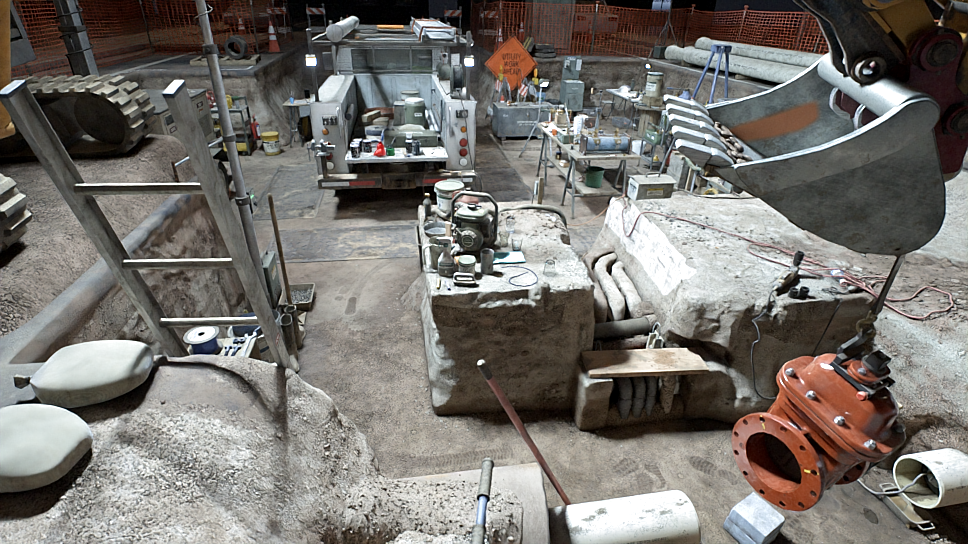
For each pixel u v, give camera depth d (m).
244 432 1.729
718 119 1.868
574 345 3.265
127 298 2.623
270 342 1.897
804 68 8.438
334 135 6.087
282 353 2.002
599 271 4.317
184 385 1.746
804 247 3.681
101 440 1.514
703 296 3.228
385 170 6.558
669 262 3.714
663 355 3.349
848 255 3.556
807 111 1.780
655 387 3.301
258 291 1.755
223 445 1.653
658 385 3.628
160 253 3.019
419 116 7.136
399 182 6.352
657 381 3.631
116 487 1.413
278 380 1.938
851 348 1.841
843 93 1.547
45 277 2.224
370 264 5.361
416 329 4.328
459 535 1.934
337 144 6.144
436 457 3.122
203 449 1.609
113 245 1.598
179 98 1.236
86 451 1.447
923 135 1.222
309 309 4.564
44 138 1.317
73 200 1.396
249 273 1.676
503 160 8.953
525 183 7.849
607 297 4.046
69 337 2.153
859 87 1.398
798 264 3.211
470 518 1.984
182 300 3.238
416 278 5.117
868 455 1.736
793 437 1.936
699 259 3.469
